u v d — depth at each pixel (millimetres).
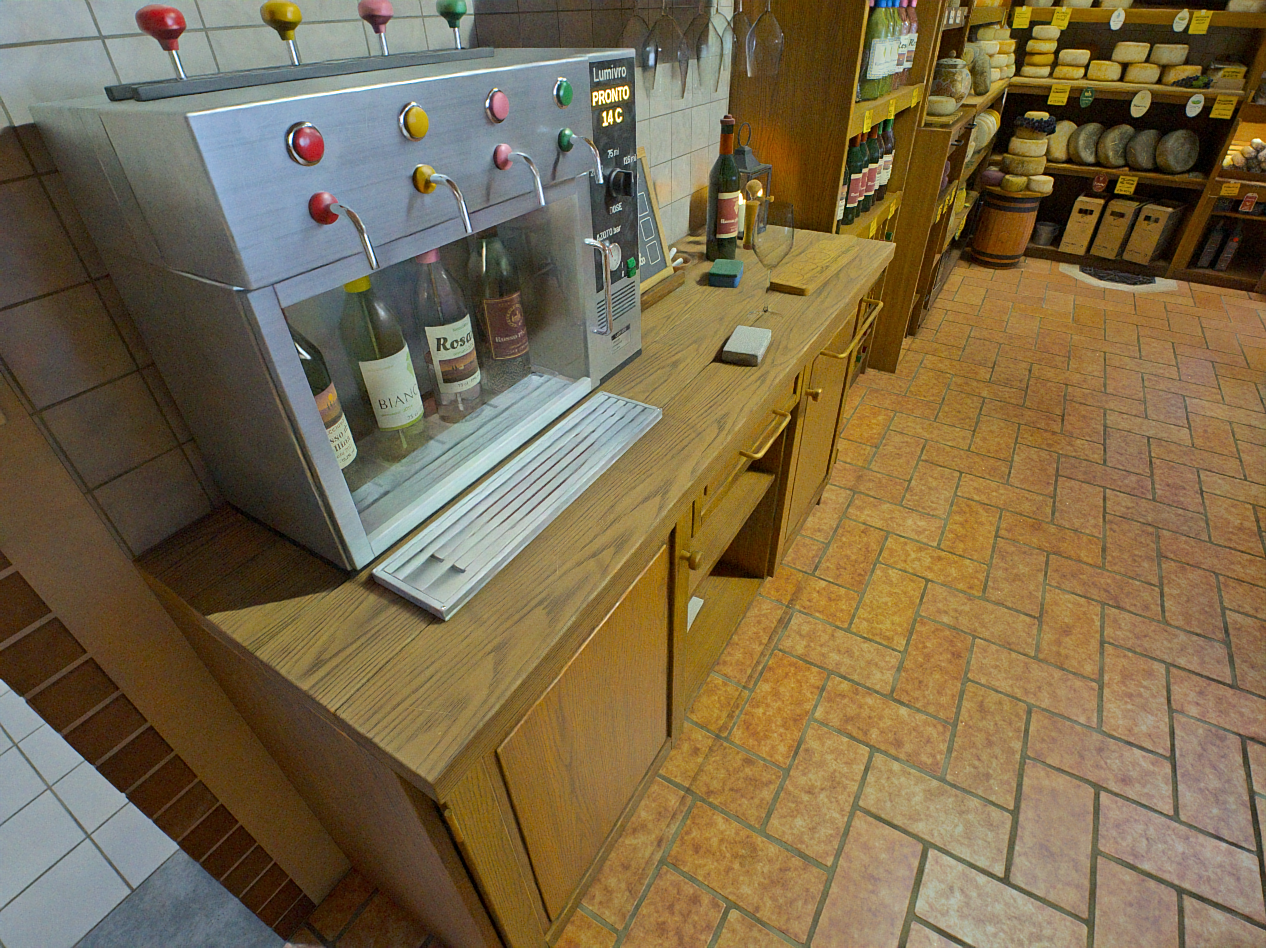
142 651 783
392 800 644
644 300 1275
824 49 1505
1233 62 3534
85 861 1281
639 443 907
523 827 805
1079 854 1256
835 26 1468
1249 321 3311
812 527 2077
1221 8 3318
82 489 670
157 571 719
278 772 1036
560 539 750
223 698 905
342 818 940
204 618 667
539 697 742
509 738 702
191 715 868
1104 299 3579
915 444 2444
